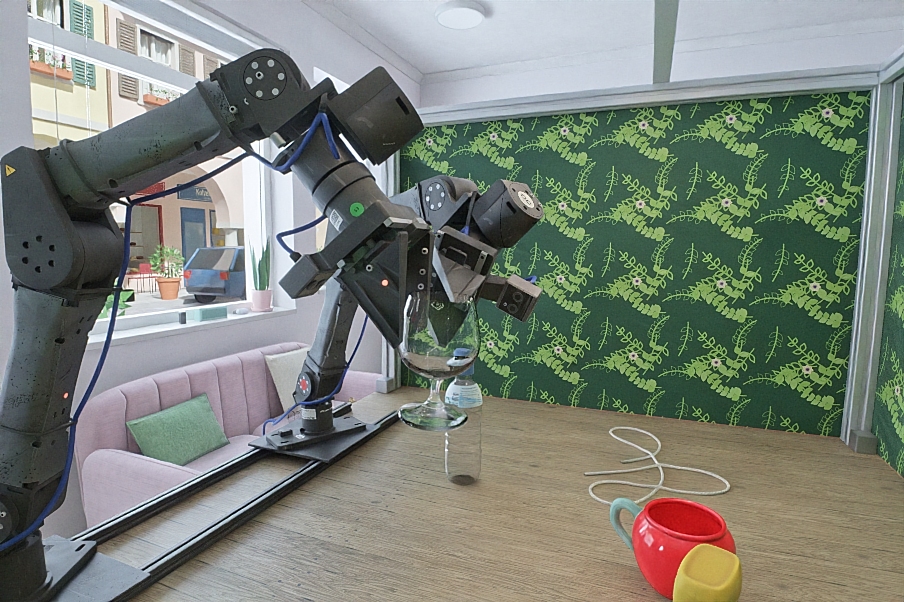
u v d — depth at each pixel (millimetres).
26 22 1645
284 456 933
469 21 3273
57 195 426
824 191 992
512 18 3320
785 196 1019
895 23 3137
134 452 1887
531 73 4119
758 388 1074
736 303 1075
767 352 1061
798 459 922
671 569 518
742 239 1058
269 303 2892
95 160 428
